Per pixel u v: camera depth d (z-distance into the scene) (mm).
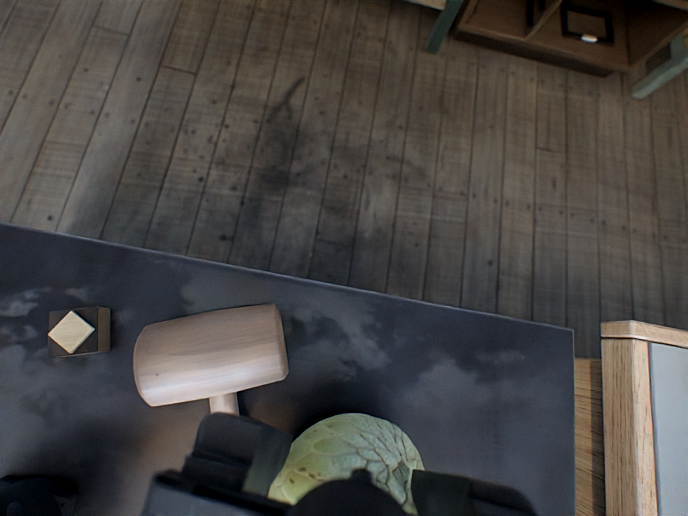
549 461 306
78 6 1341
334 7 1504
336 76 1426
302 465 215
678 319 1384
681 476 318
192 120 1298
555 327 335
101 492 257
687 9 1240
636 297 1381
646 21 1456
